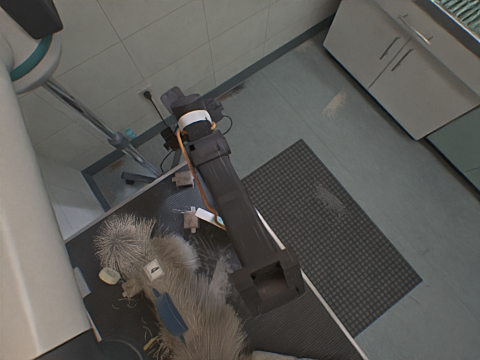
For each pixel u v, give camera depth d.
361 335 1.399
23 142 0.302
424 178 1.603
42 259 0.251
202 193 0.430
